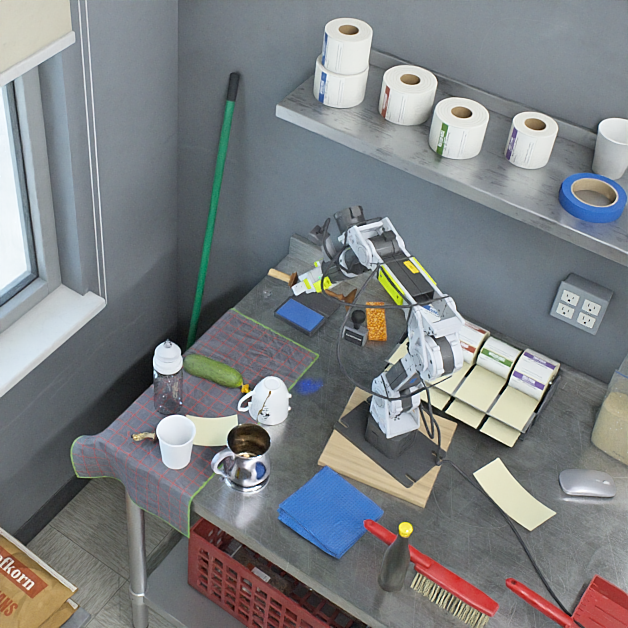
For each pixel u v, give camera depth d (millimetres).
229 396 2249
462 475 2110
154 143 2589
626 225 1777
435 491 2079
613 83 1851
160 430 2082
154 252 2841
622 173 1865
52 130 2297
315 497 2048
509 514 2041
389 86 1951
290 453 2141
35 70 2193
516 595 1913
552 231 1794
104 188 2486
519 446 2168
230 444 2052
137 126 2488
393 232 1951
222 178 2654
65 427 2853
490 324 2366
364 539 1993
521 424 2149
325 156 2387
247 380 2284
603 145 1827
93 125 2333
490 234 2218
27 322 2551
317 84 2021
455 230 2272
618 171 1853
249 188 2612
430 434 1960
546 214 1794
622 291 2092
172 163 2709
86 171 2390
